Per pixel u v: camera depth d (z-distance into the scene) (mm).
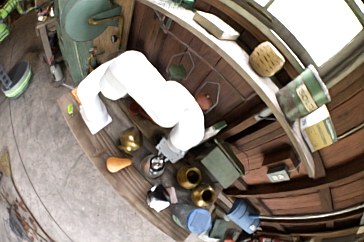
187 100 348
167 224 532
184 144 353
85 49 1060
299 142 275
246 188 979
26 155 769
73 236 716
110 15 553
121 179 545
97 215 956
